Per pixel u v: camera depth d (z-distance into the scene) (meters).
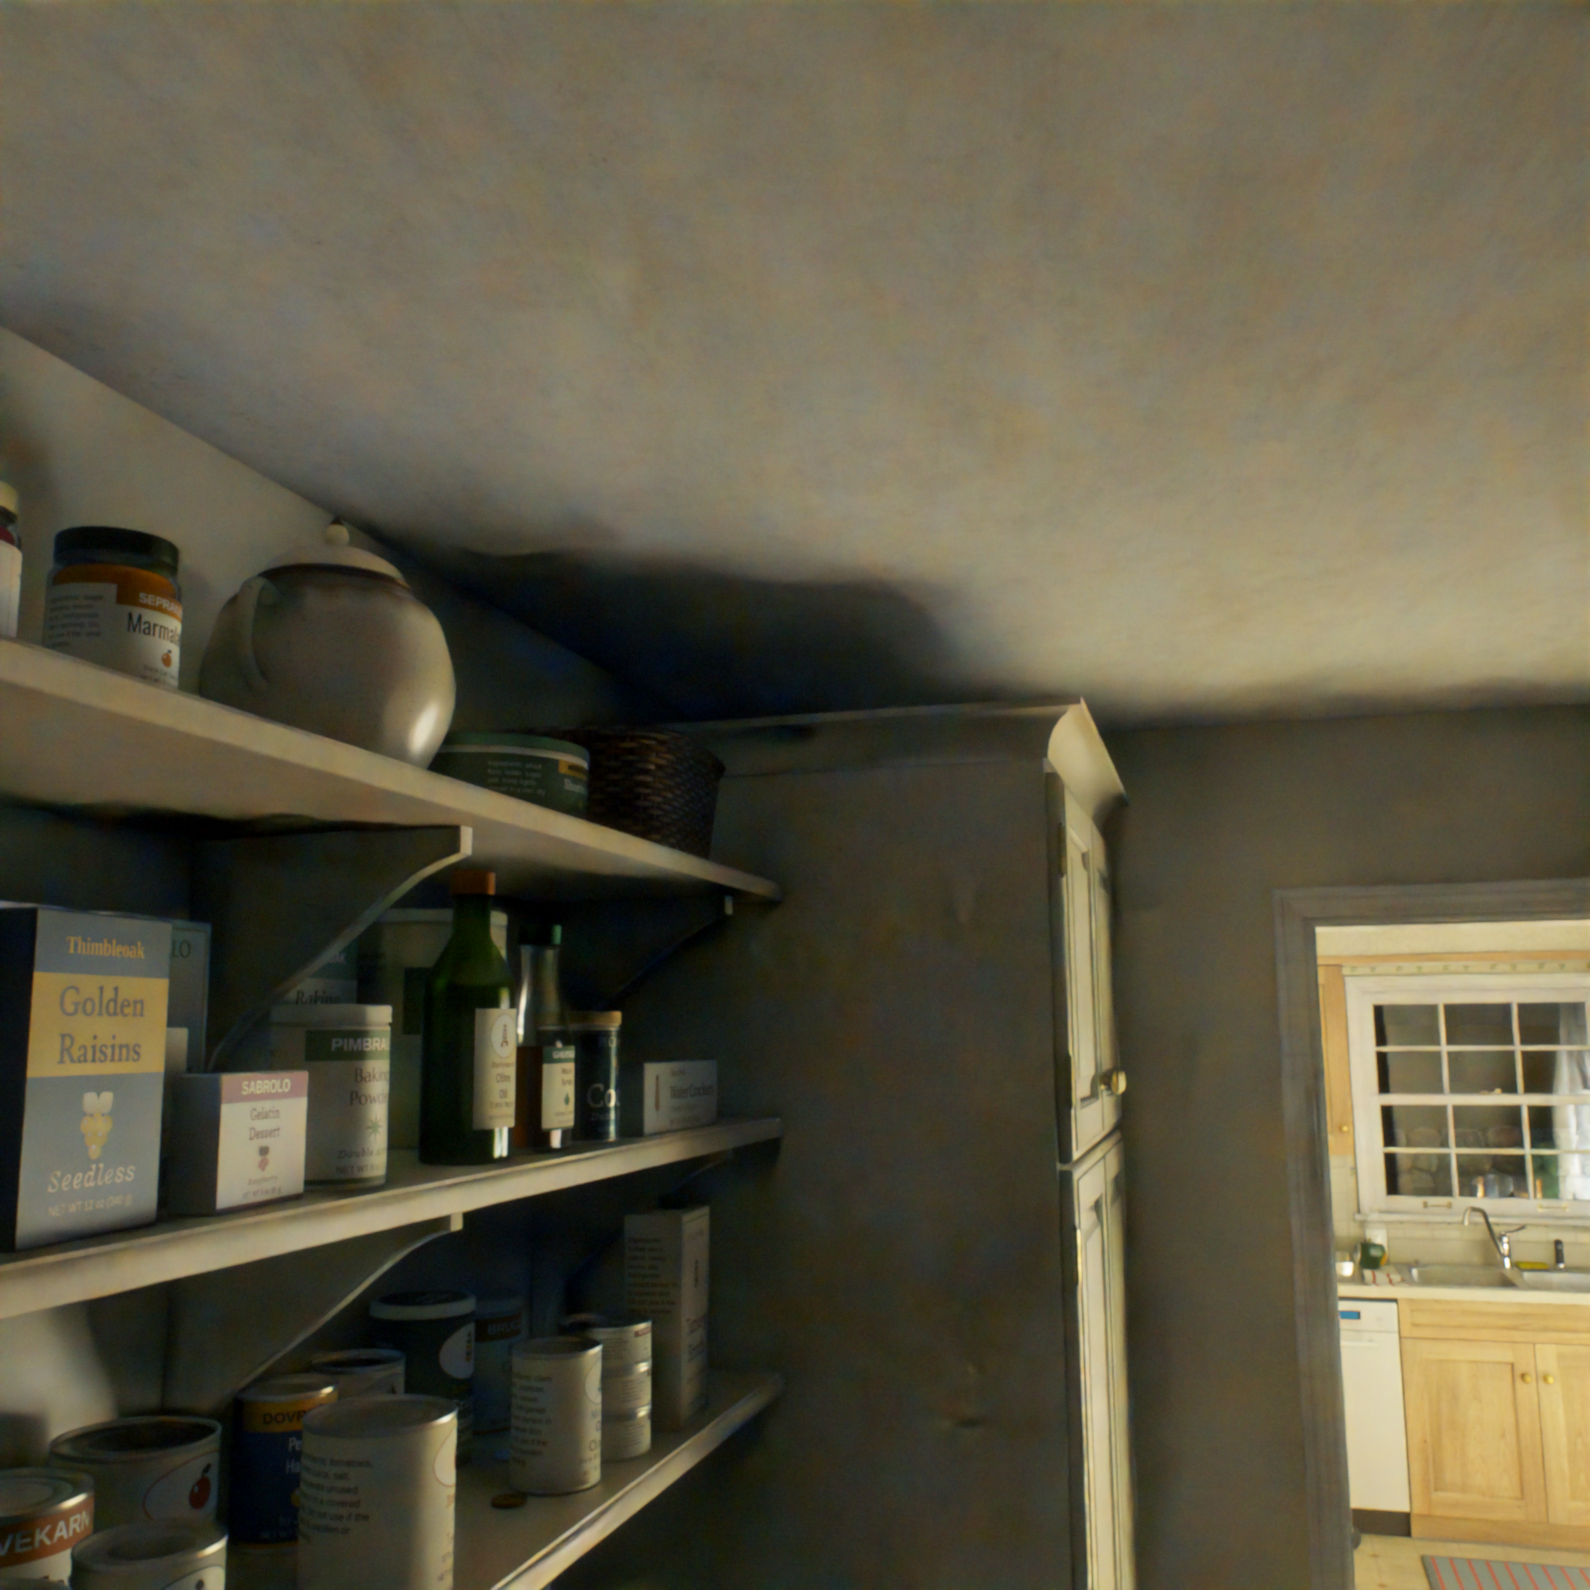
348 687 1.024
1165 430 1.208
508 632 1.717
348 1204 0.886
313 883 1.135
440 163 0.829
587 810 1.347
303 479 1.297
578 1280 1.769
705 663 1.953
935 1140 1.679
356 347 1.049
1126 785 2.416
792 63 0.747
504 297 0.980
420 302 0.986
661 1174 1.664
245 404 1.142
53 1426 1.008
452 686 1.106
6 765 0.851
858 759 1.765
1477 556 1.539
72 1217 0.710
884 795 1.753
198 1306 1.109
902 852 1.737
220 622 1.056
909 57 0.743
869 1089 1.708
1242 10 0.711
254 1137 0.843
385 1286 1.404
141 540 0.842
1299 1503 2.197
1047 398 1.145
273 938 1.137
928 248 0.924
